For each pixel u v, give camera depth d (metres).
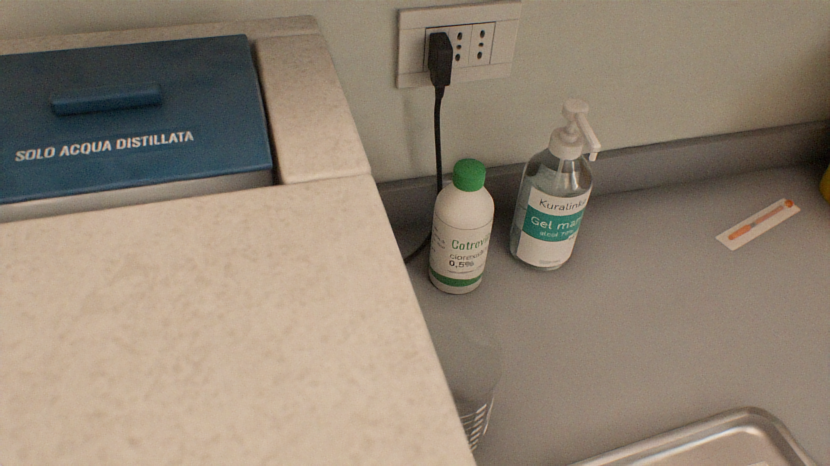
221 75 0.421
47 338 0.283
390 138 0.699
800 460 0.564
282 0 0.565
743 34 0.731
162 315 0.294
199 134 0.376
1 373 0.270
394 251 0.330
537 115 0.732
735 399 0.627
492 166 0.768
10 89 0.399
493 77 0.669
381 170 0.726
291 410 0.264
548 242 0.696
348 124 0.402
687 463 0.576
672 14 0.686
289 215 0.343
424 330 0.296
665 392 0.629
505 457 0.575
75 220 0.333
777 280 0.739
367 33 0.607
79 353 0.278
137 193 0.416
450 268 0.673
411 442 0.257
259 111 0.396
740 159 0.851
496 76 0.669
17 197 0.334
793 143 0.857
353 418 0.263
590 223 0.790
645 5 0.669
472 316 0.682
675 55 0.725
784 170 0.881
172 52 0.437
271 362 0.280
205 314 0.296
